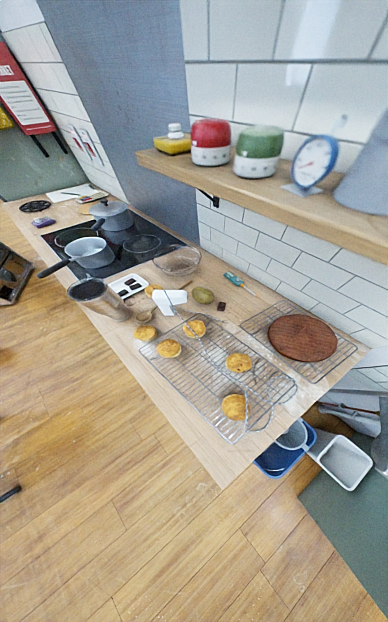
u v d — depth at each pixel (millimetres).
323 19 217
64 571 834
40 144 1009
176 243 845
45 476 1026
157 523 914
